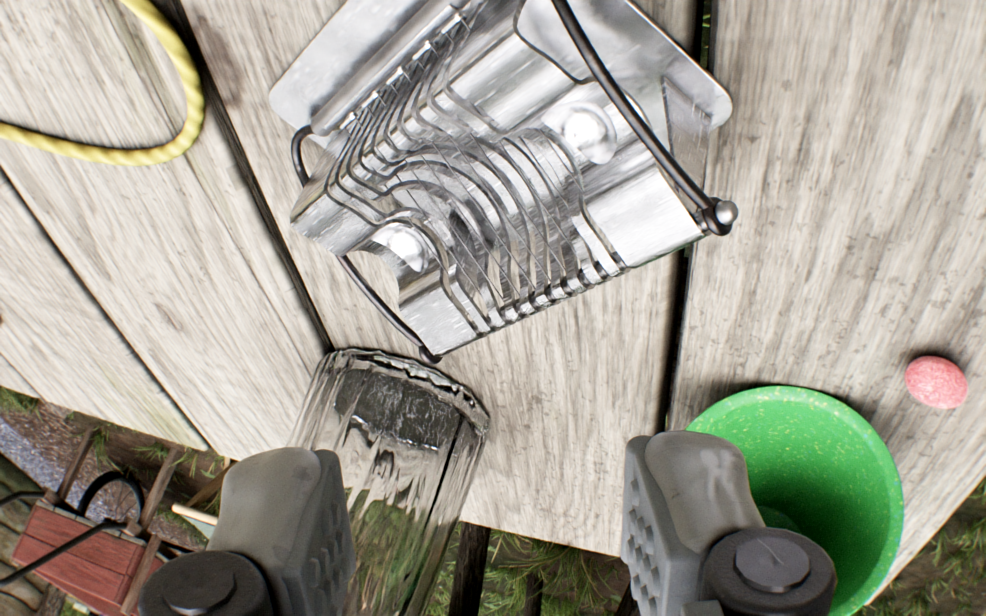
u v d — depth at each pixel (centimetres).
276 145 27.0
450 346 25.3
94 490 356.2
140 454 345.5
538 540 277.6
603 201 19.1
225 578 8.0
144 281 37.8
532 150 21.5
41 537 306.5
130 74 26.0
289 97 24.6
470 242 27.1
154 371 46.7
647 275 26.9
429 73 20.1
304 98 24.5
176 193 31.0
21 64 27.1
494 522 49.7
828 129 19.9
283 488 9.3
